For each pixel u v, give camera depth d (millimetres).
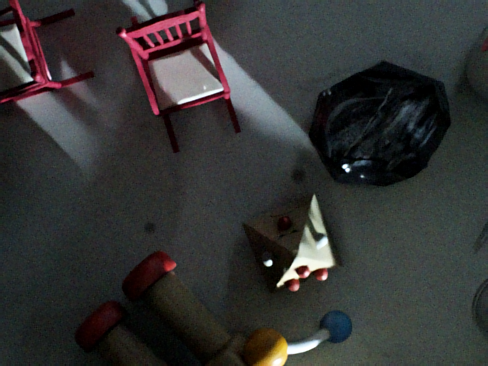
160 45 477
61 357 536
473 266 533
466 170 529
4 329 535
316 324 535
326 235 517
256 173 529
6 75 492
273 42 524
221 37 524
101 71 525
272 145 528
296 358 536
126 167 529
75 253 532
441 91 508
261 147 528
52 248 532
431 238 532
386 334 535
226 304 534
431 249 532
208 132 527
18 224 531
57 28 523
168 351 536
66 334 535
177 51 492
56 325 535
